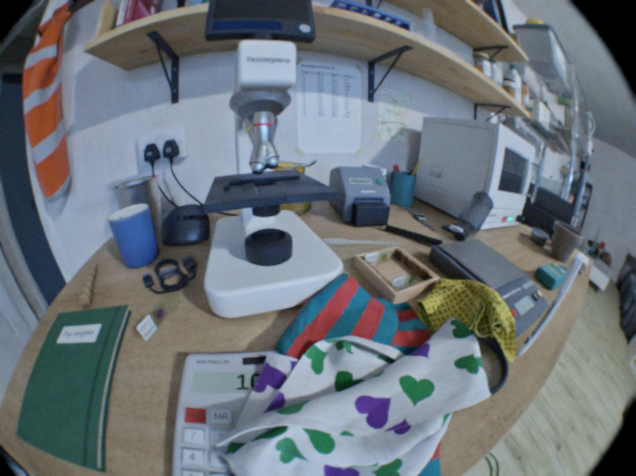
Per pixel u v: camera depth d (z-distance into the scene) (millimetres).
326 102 558
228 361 164
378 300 246
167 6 266
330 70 507
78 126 359
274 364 155
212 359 163
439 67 414
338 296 225
